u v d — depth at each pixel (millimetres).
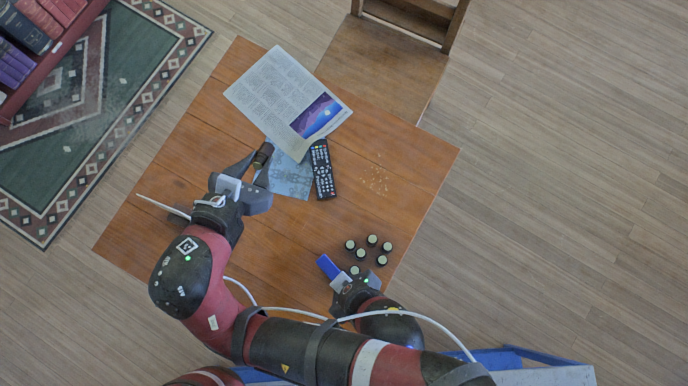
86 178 2012
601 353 1812
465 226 1935
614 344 1819
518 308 1856
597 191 1956
